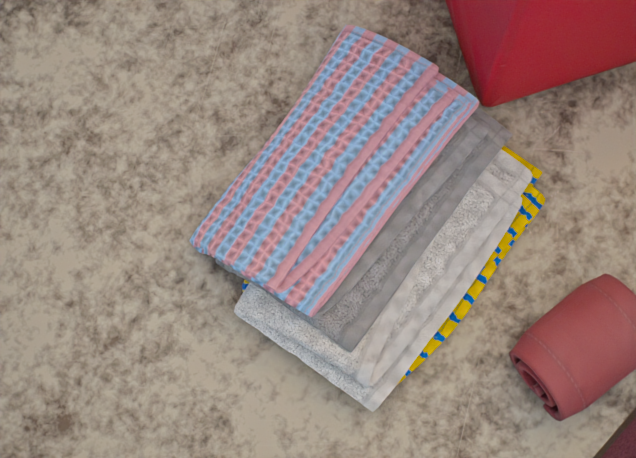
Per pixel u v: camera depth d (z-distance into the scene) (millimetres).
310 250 836
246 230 848
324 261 838
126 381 873
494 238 875
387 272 850
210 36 932
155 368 875
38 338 880
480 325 880
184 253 894
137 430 865
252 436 863
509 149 910
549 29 780
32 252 895
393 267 851
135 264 892
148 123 917
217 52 929
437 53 928
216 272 890
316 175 849
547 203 900
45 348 878
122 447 862
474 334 879
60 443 863
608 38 837
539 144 911
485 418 865
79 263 893
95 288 888
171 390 871
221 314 883
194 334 880
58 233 898
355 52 891
